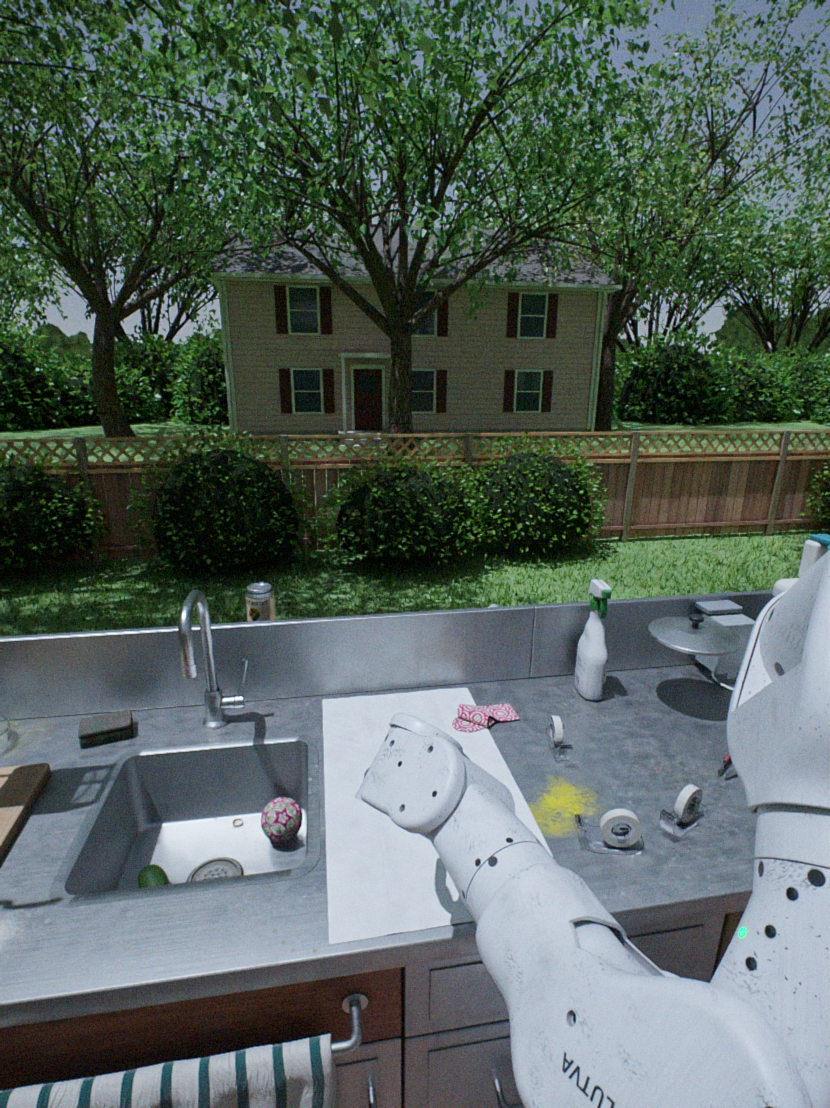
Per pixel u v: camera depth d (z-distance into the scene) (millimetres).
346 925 770
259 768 1165
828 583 310
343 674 1323
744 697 396
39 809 973
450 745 507
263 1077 701
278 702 1300
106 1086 675
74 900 803
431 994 801
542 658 1399
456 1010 819
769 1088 236
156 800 1145
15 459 6599
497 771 1074
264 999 756
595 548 7684
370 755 1115
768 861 298
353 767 1084
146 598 5991
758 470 8244
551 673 1416
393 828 937
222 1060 702
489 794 497
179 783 1144
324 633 1286
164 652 1237
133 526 6680
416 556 6432
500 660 1381
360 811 973
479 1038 848
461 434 7369
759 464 8218
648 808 985
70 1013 689
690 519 8291
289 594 6142
